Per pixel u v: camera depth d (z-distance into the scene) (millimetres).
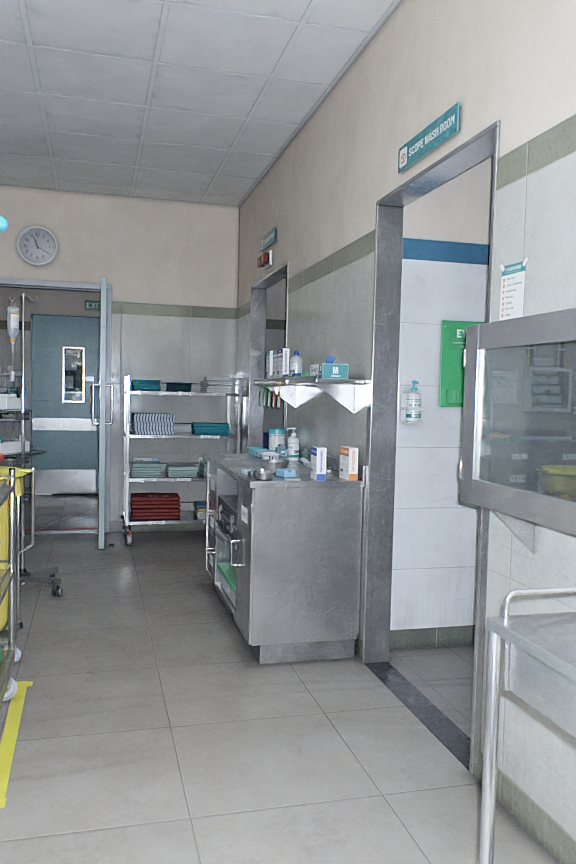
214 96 4126
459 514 3662
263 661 3381
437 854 2008
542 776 2059
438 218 3542
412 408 3464
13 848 1991
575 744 1919
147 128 4654
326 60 3650
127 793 2274
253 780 2368
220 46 3530
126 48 3574
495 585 2307
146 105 4272
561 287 1993
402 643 3628
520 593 1330
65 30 3411
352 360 3612
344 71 3760
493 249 2335
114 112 4400
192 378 6519
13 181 5925
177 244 6420
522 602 2161
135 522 5920
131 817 2147
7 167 5553
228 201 6380
